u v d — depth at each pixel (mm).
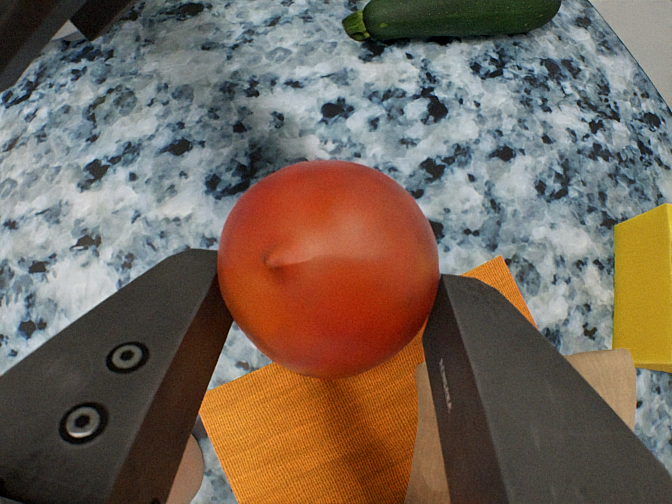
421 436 208
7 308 218
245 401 217
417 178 266
